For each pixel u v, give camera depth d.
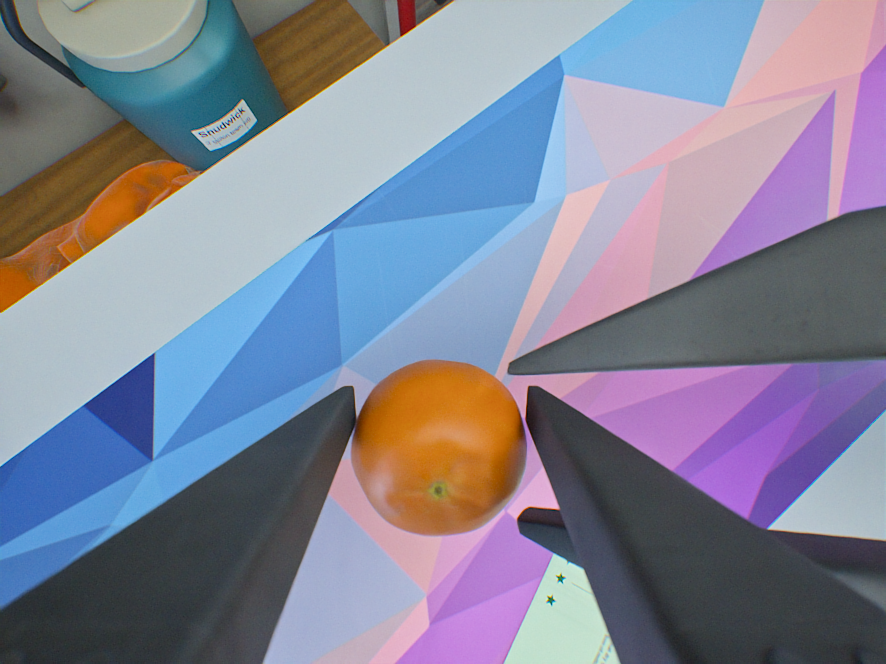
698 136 0.365
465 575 0.304
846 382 0.334
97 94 0.508
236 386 0.321
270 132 0.357
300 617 0.297
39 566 0.298
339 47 0.790
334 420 0.117
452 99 0.366
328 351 0.327
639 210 0.353
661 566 0.063
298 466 0.092
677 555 0.065
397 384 0.129
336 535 0.306
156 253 0.338
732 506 0.317
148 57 0.465
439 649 0.296
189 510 0.076
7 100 0.623
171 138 0.578
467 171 0.354
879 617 0.055
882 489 0.323
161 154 0.747
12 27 0.434
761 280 0.099
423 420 0.118
